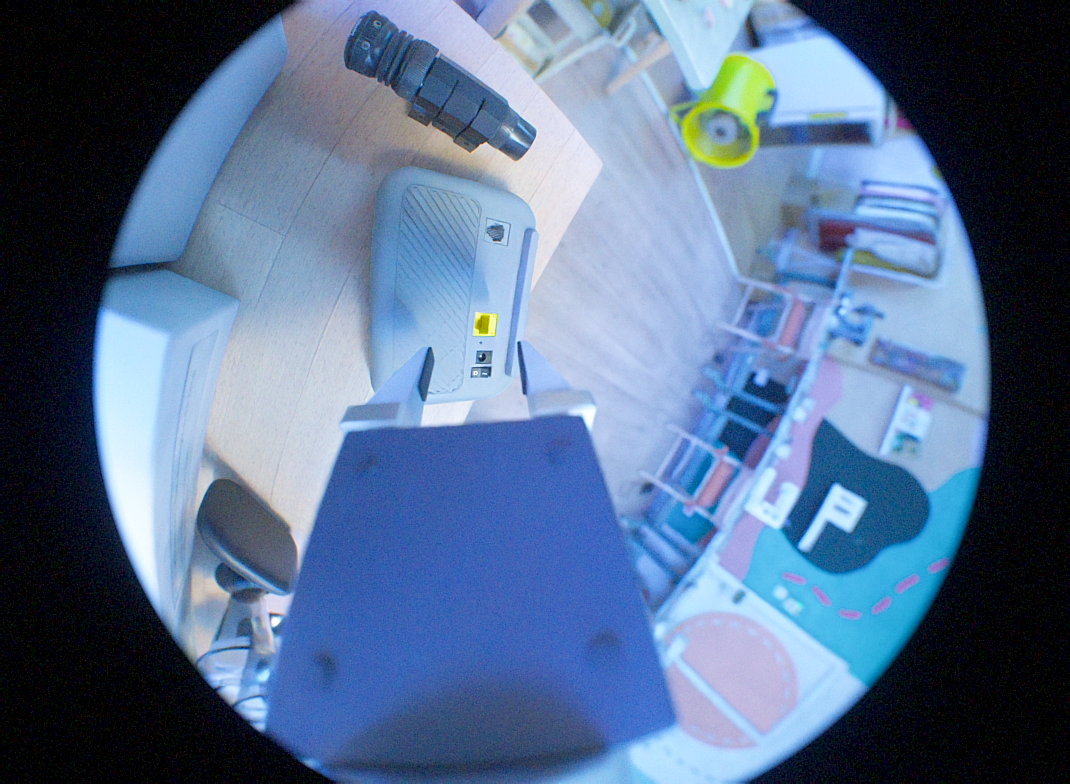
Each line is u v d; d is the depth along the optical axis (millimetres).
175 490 90
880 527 1437
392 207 131
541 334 1203
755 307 2252
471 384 196
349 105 120
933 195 1258
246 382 141
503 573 58
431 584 55
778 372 2329
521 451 84
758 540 2024
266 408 152
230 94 67
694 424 2583
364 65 97
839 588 1486
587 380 1470
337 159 129
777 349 1886
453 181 143
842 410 1872
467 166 171
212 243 108
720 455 1895
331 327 162
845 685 1159
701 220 1561
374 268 142
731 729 1500
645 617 51
